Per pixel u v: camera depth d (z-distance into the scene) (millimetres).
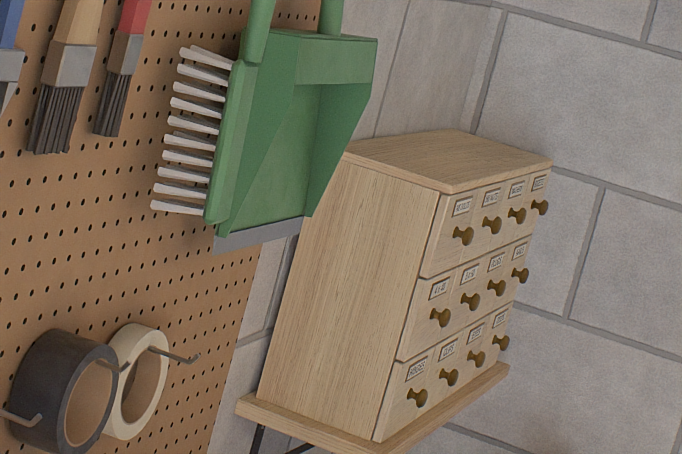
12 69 1157
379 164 1893
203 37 1493
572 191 2451
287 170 1652
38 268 1314
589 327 2431
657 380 2386
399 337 1877
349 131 1700
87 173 1350
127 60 1312
